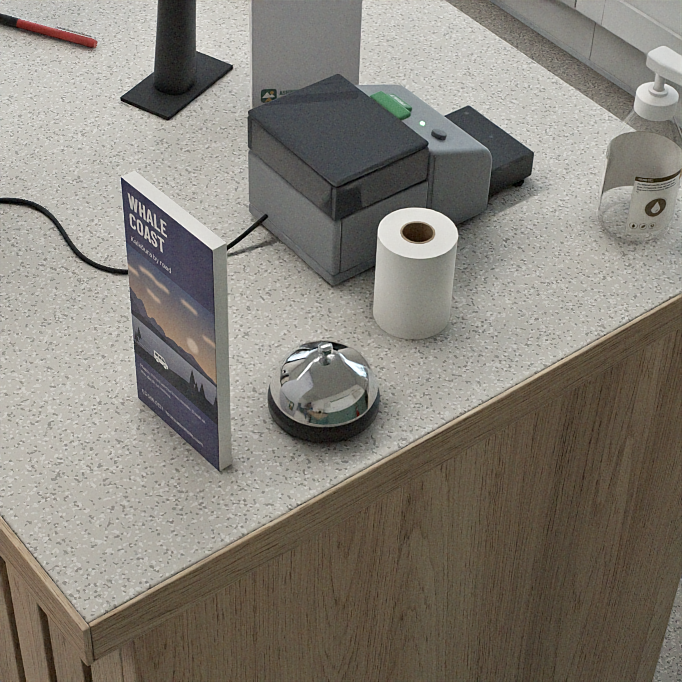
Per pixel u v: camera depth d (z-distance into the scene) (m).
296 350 1.228
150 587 1.116
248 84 1.552
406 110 1.341
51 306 1.318
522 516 1.405
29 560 1.128
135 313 1.181
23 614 1.354
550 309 1.333
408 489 1.257
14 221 1.394
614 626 1.679
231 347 1.289
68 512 1.161
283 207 1.351
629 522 1.553
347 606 1.302
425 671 1.460
